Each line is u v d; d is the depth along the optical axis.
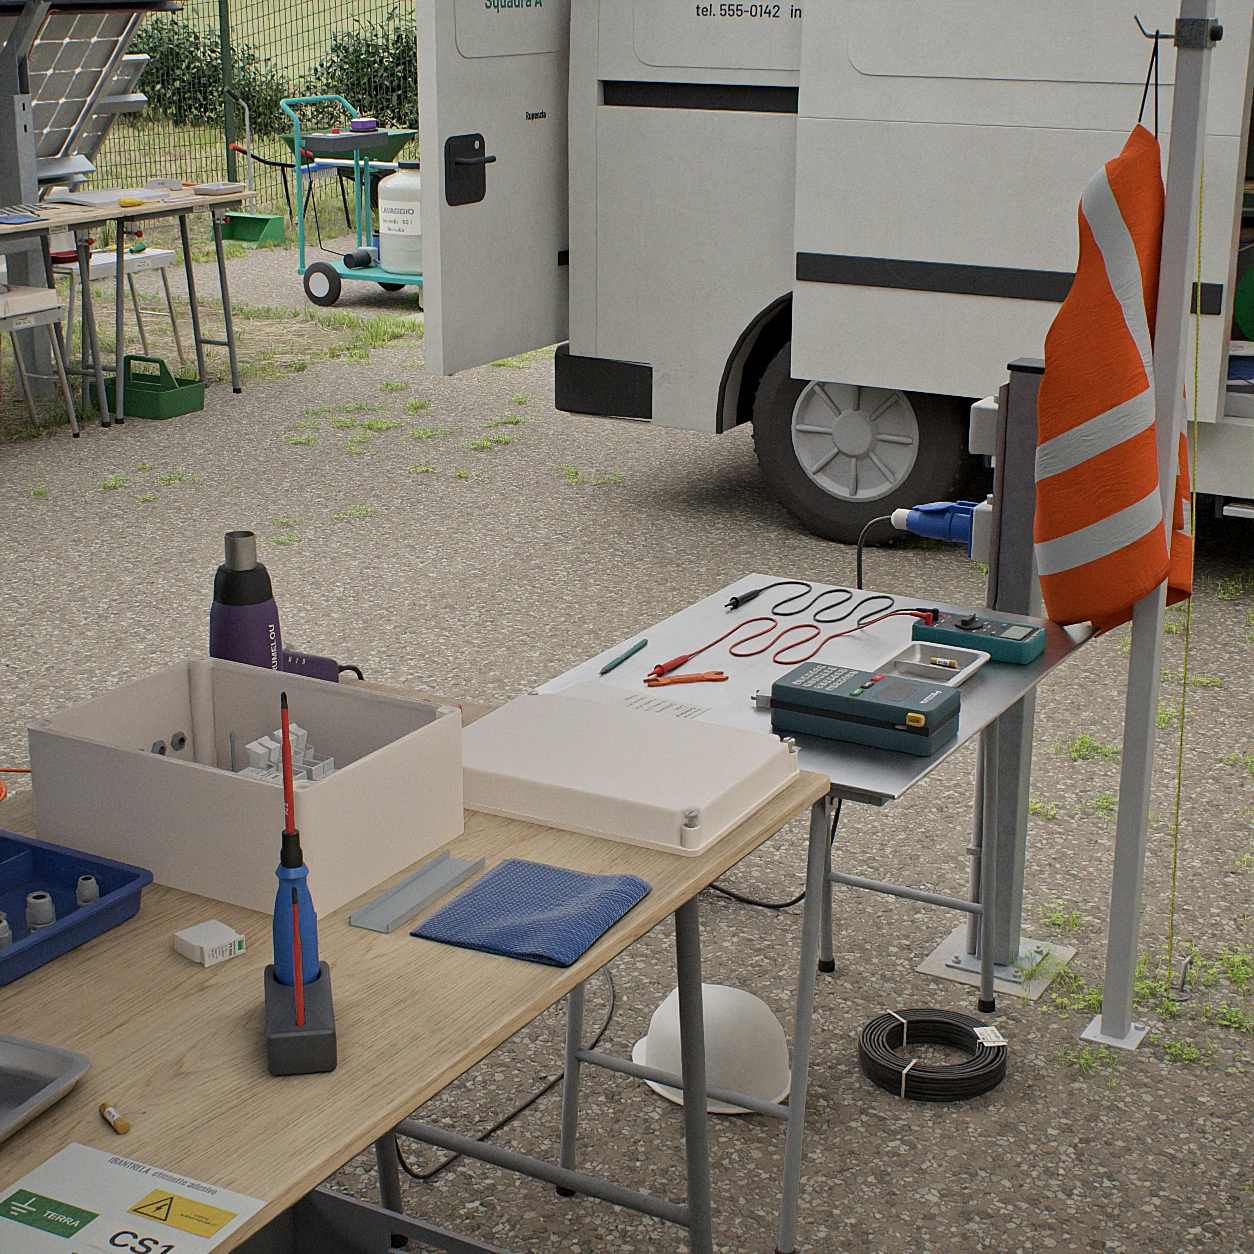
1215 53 5.362
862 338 6.032
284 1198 1.607
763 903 3.957
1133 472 3.123
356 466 7.343
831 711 2.798
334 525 6.586
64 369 7.936
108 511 6.742
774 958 3.756
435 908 2.074
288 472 7.256
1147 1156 3.140
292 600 5.822
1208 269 5.498
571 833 2.251
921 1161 3.125
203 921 2.044
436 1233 2.568
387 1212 2.605
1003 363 5.842
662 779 2.277
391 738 2.275
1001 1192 3.048
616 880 2.103
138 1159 1.641
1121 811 3.369
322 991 1.821
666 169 6.320
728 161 6.212
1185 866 4.140
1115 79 5.495
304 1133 1.678
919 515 3.576
